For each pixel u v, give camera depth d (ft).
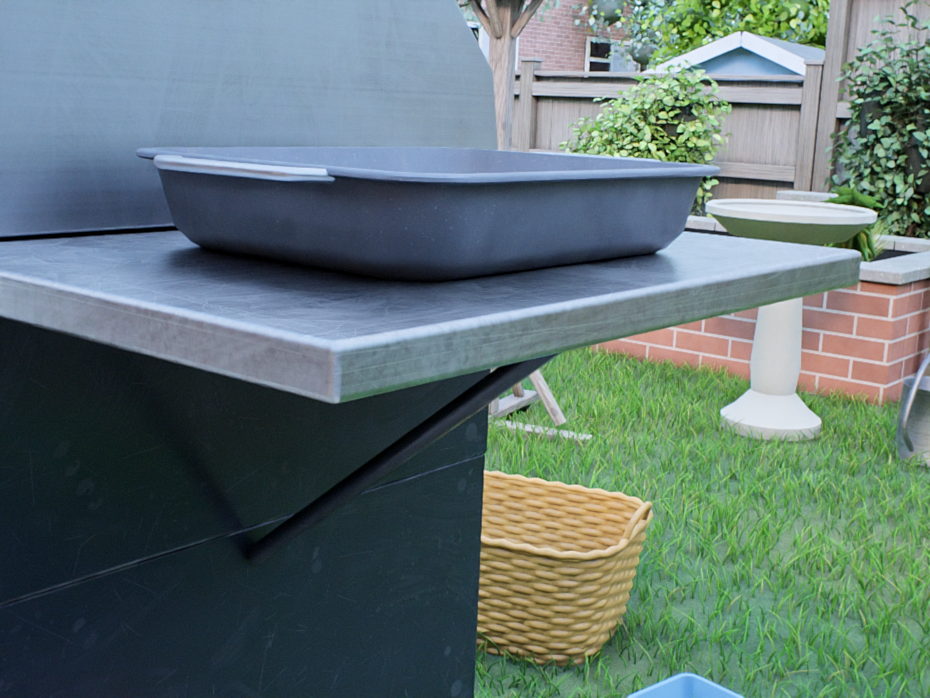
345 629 2.916
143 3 2.189
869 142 18.234
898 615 7.445
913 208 18.014
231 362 1.425
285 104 2.488
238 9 2.357
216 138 2.365
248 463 2.578
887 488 10.195
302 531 2.506
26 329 2.120
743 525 9.262
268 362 1.383
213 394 2.473
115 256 1.921
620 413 12.407
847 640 7.294
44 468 2.192
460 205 1.706
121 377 2.291
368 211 1.720
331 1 2.542
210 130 2.350
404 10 2.717
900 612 7.682
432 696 3.234
